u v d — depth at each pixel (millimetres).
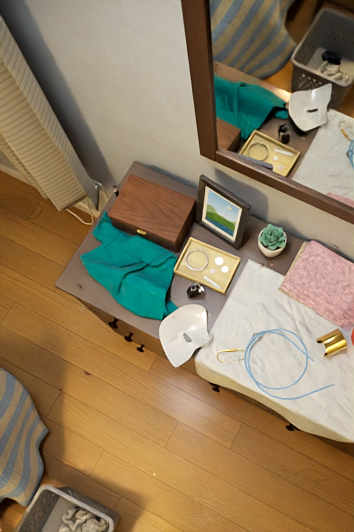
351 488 2043
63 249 2351
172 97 1148
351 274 1409
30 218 2398
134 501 2033
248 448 2090
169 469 2067
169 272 1429
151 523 2009
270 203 1392
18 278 2311
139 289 1378
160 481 2054
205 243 1453
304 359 1372
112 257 1442
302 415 1332
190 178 1498
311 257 1423
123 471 2066
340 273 1410
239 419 2124
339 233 1354
